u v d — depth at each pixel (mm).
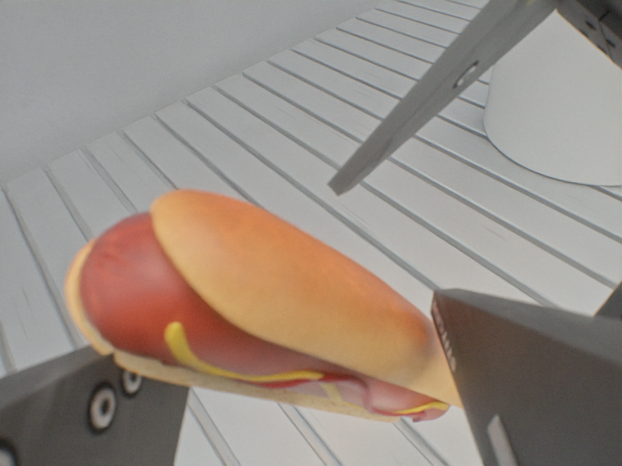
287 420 295
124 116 727
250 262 56
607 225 383
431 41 670
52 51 601
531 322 58
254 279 56
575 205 403
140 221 59
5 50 564
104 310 55
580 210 398
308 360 80
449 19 717
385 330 81
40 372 58
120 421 66
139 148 553
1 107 597
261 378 76
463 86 111
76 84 646
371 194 443
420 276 374
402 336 87
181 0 682
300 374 80
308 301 63
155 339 57
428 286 372
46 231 456
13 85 592
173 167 511
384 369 85
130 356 69
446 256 378
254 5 775
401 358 88
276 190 463
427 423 284
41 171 535
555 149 404
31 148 654
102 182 506
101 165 532
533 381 55
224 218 57
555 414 50
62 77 628
